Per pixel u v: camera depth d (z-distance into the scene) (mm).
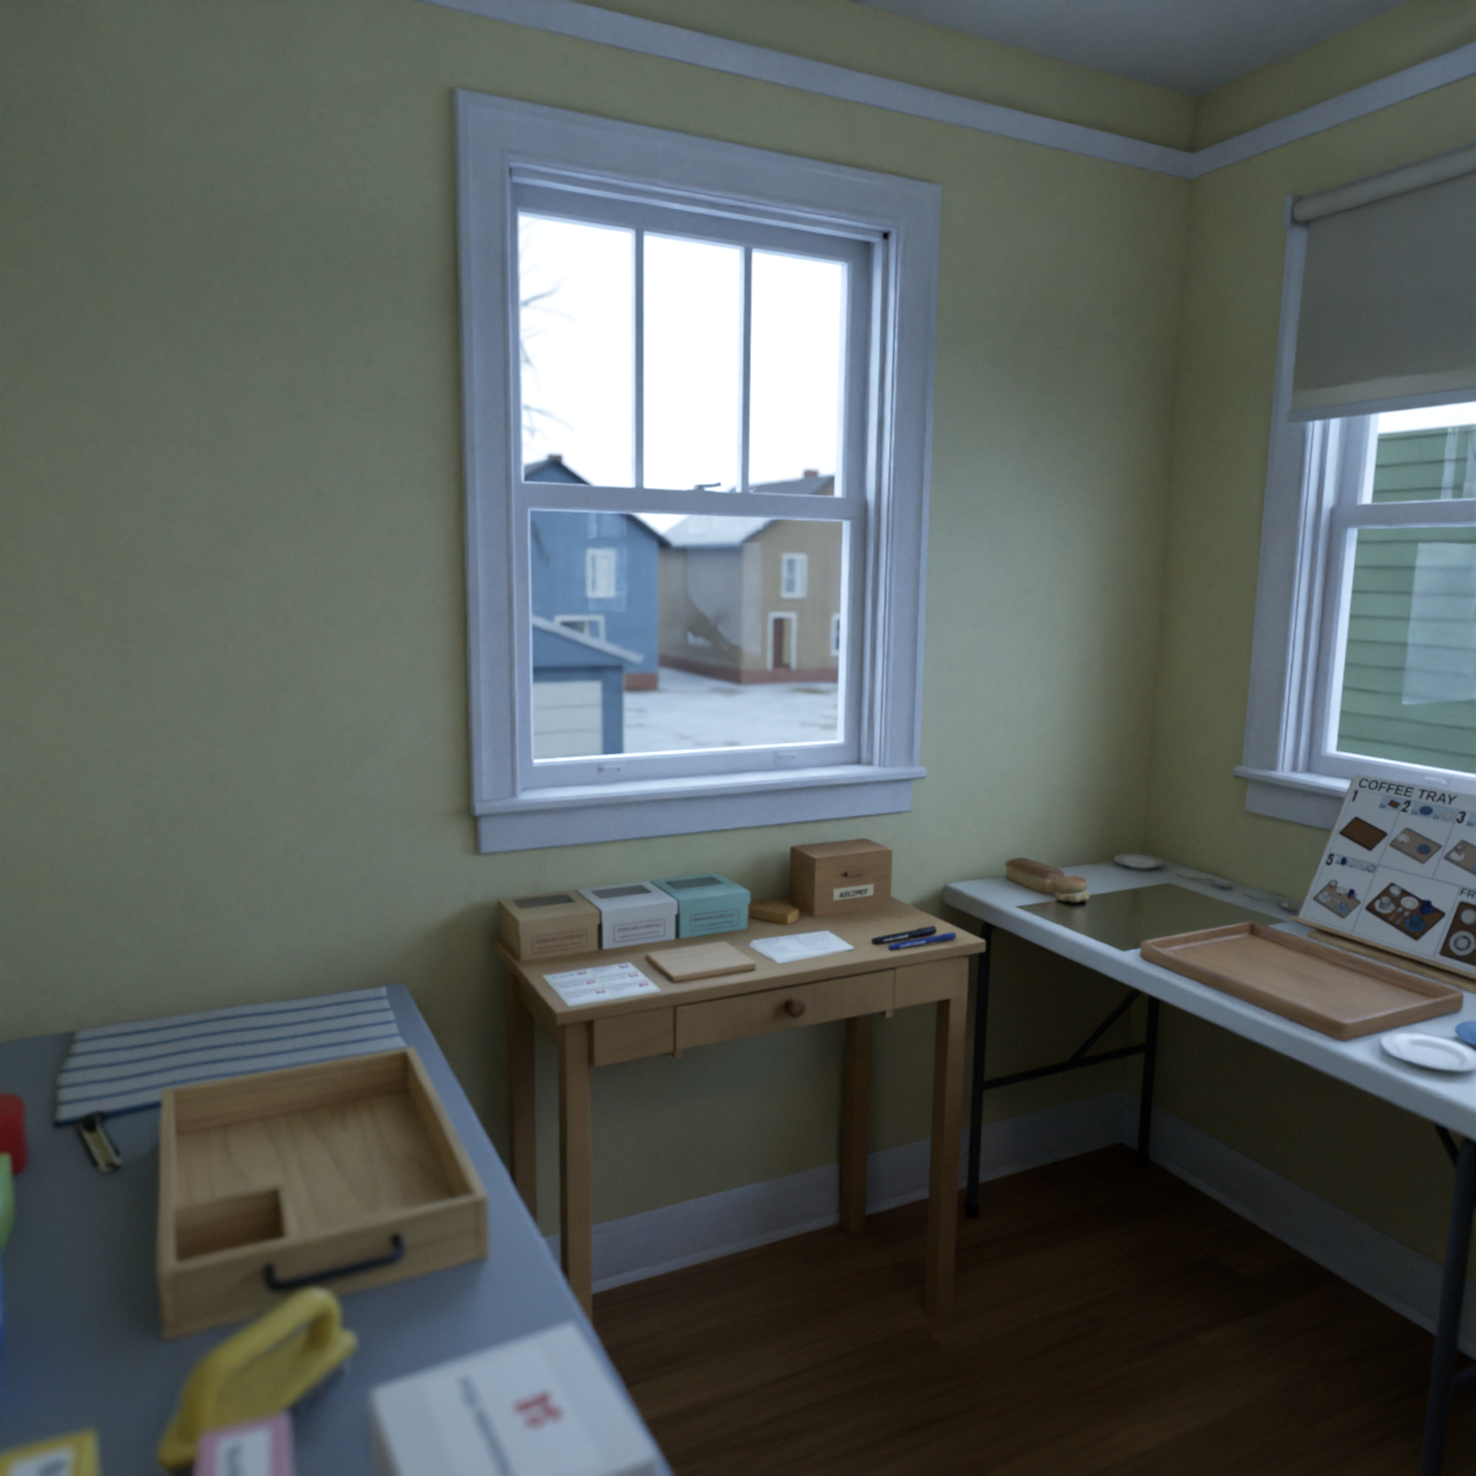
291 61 1701
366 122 1758
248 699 1803
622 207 2053
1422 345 2032
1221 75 2376
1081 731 2607
